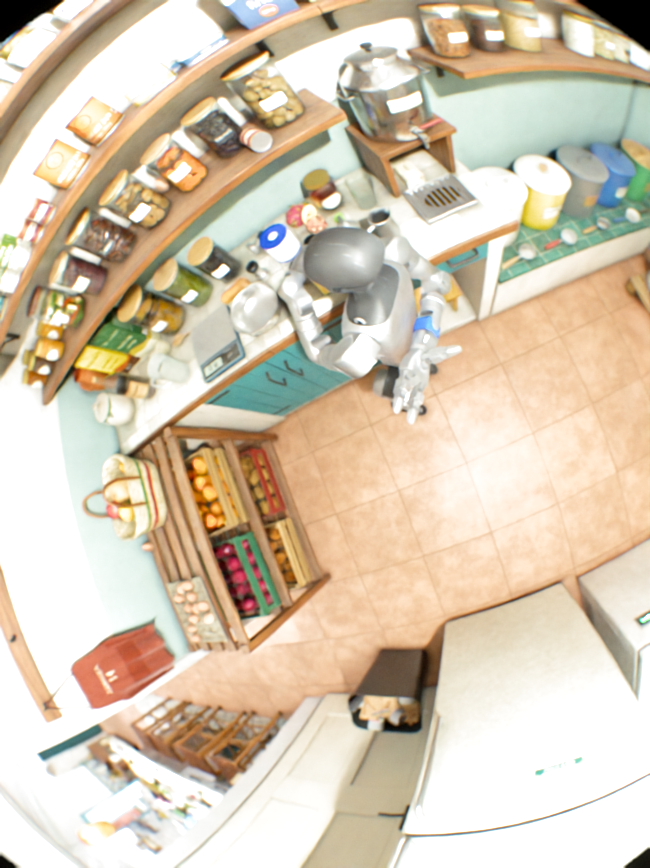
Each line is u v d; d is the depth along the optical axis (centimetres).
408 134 54.2
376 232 75.2
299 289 70.7
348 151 76.5
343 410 182.0
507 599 141.8
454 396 156.1
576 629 84.2
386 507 171.6
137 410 129.9
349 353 61.7
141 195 55.5
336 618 183.8
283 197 90.6
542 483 136.5
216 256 93.6
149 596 118.6
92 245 60.8
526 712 61.1
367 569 175.9
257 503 188.1
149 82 24.1
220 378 108.0
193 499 117.7
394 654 159.1
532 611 115.6
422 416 163.4
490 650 105.3
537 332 135.6
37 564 80.0
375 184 83.1
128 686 82.8
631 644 58.1
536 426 138.0
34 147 29.0
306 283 93.1
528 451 140.0
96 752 295.5
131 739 352.3
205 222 89.1
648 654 47.0
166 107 41.2
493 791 37.8
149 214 61.1
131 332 108.7
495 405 147.1
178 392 117.5
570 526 129.0
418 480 164.4
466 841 24.6
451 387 156.9
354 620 178.8
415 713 117.5
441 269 91.6
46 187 43.5
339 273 45.0
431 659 157.9
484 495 149.7
